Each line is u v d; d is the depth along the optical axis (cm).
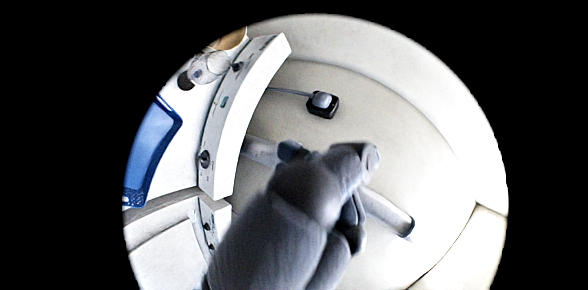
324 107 28.1
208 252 47.1
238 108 19.3
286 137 39.3
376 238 49.0
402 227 34.6
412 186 36.8
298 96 31.4
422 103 18.2
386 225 36.9
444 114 13.6
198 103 12.1
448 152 24.9
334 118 33.7
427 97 13.9
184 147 16.8
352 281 64.2
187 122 12.9
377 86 23.7
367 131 33.3
